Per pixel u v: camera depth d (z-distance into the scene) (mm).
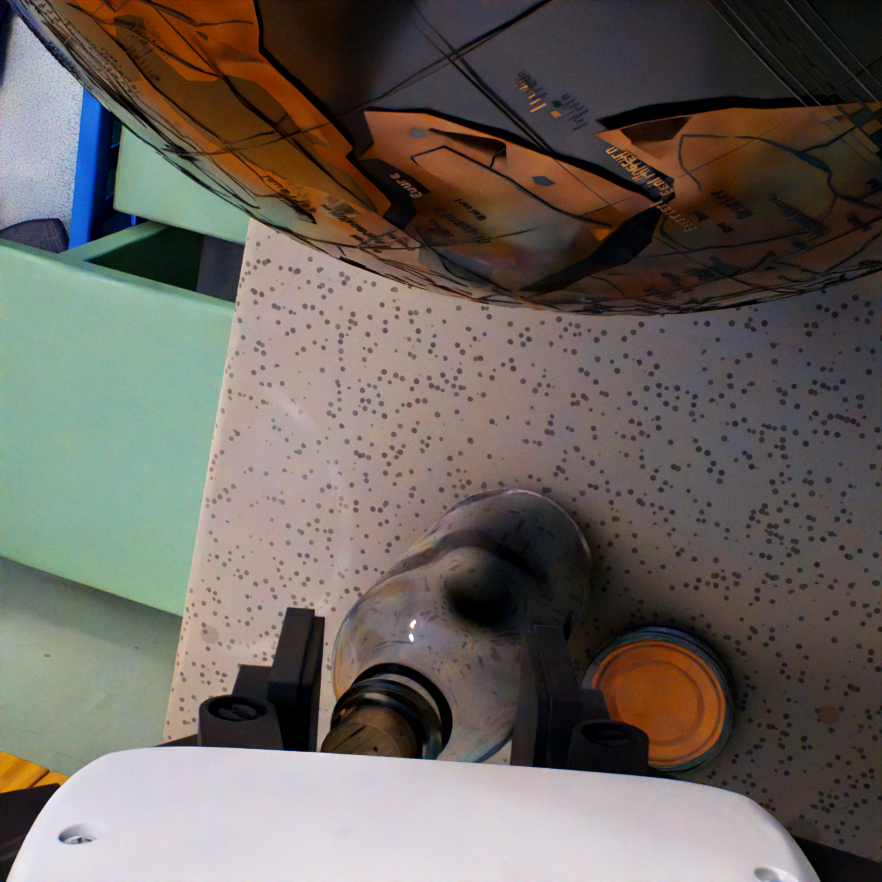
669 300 188
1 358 862
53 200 1237
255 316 353
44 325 848
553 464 341
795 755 342
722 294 187
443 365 342
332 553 364
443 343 341
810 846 224
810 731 339
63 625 939
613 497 338
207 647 382
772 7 135
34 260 839
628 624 346
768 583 333
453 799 192
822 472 323
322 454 357
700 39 139
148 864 170
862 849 343
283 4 145
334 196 171
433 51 144
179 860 171
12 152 1237
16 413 869
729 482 329
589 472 339
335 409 353
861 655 331
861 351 314
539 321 333
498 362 338
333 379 351
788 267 177
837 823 343
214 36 153
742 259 173
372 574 362
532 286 186
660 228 163
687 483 332
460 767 206
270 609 373
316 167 166
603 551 343
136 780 194
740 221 162
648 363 328
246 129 165
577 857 178
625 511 338
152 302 824
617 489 338
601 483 338
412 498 353
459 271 182
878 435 317
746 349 321
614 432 334
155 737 844
